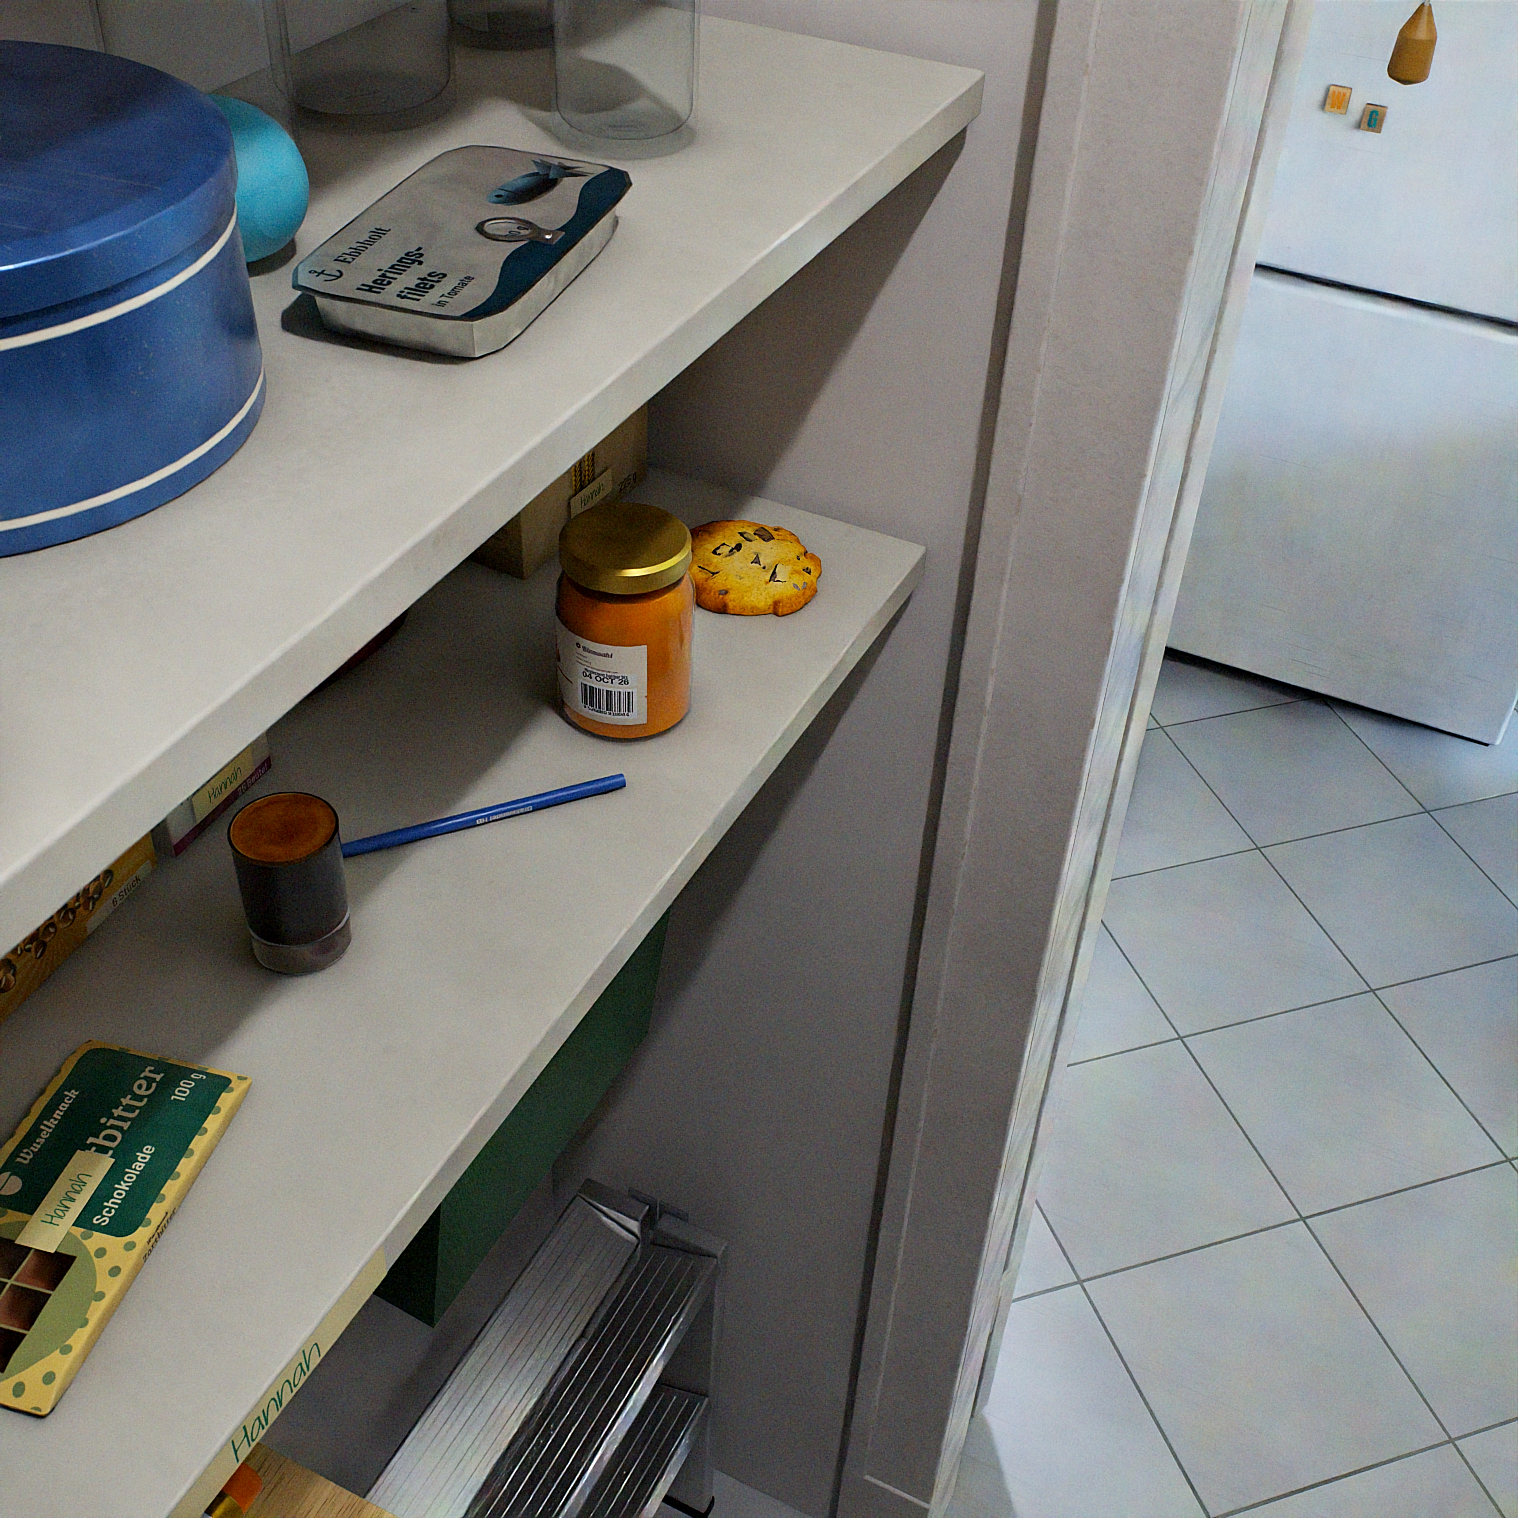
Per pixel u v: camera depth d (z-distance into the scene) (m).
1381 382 2.522
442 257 0.640
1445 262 2.389
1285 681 2.872
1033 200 0.898
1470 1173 2.210
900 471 1.053
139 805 0.456
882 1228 1.458
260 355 0.591
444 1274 1.172
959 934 1.229
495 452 0.578
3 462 0.502
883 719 1.170
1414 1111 2.283
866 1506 1.733
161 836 0.822
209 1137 0.695
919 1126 1.361
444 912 0.808
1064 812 1.124
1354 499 2.640
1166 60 0.835
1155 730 2.870
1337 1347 2.014
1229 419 2.657
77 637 0.492
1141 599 1.086
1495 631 2.658
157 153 0.525
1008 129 0.905
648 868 0.836
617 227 0.718
